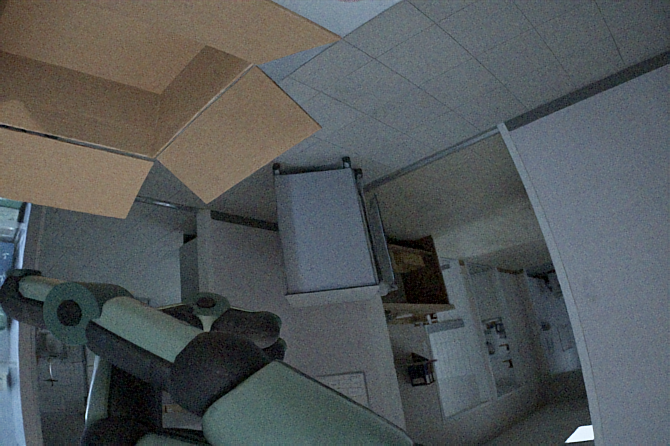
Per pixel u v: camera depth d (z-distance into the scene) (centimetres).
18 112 39.5
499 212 363.4
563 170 189.0
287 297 208.1
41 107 41.9
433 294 386.5
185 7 26.0
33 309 7.0
